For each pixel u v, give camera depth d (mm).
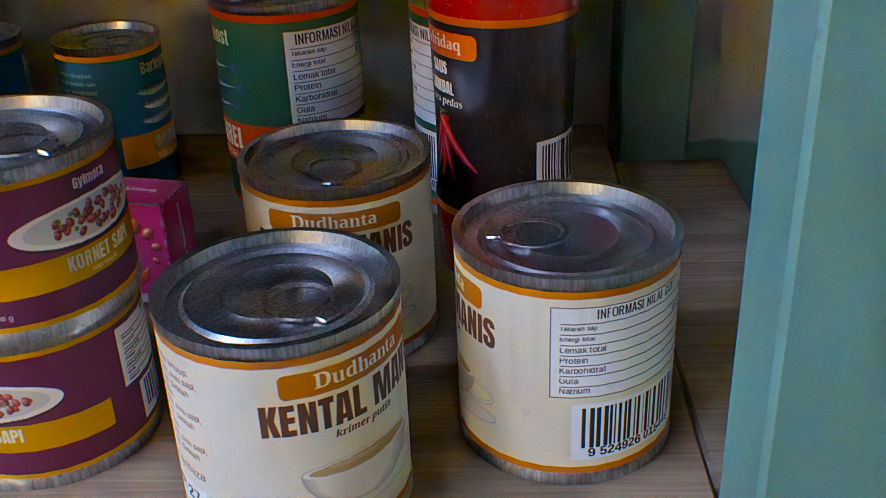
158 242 446
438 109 442
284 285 316
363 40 637
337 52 509
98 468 358
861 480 287
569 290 311
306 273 327
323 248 342
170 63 648
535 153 433
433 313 432
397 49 639
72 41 542
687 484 343
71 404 344
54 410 341
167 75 651
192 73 650
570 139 448
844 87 235
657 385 342
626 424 339
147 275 456
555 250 335
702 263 477
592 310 314
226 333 297
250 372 285
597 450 339
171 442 373
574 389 327
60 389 340
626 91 570
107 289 339
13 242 312
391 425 319
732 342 417
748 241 295
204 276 327
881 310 262
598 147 607
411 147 419
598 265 325
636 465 349
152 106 540
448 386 397
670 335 340
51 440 346
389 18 631
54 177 312
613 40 587
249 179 388
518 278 313
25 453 346
